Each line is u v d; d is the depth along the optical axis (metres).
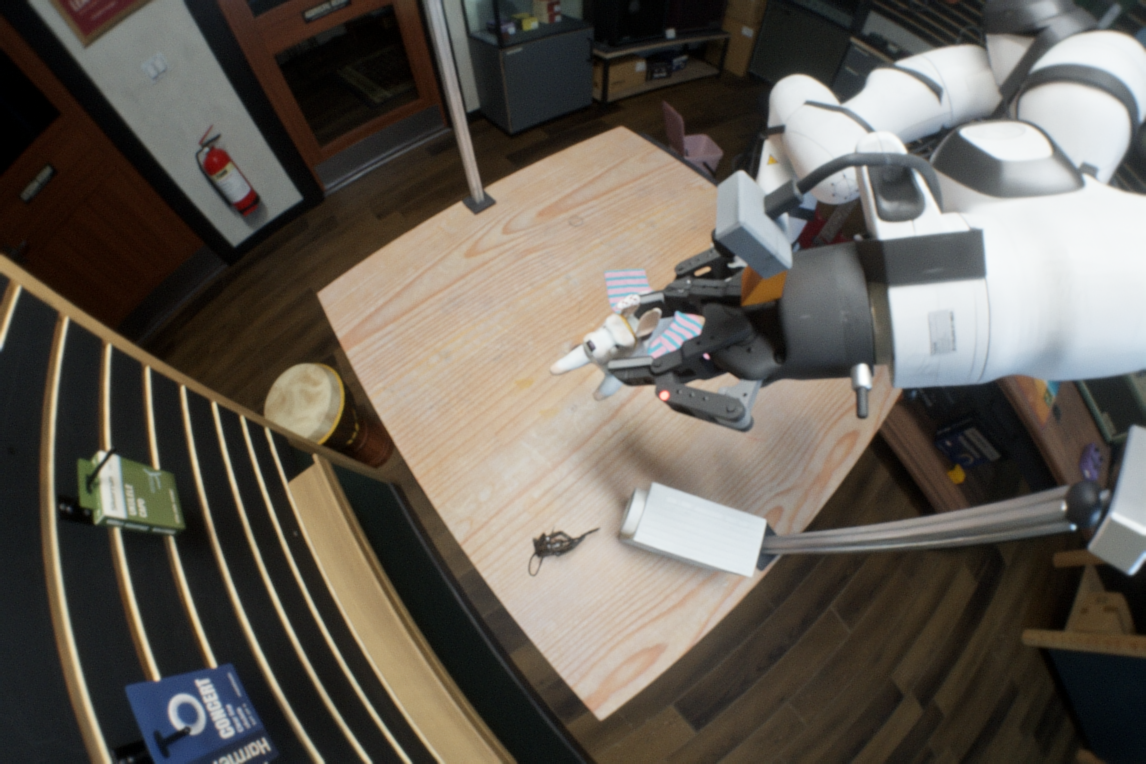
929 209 0.113
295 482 0.629
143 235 1.332
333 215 1.917
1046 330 0.087
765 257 0.146
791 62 2.084
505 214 0.803
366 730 0.380
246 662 0.294
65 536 0.164
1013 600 1.001
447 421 0.629
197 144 1.208
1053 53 0.101
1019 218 0.094
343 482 0.927
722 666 1.083
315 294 1.699
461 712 0.466
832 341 0.162
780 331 0.180
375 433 1.302
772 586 1.176
